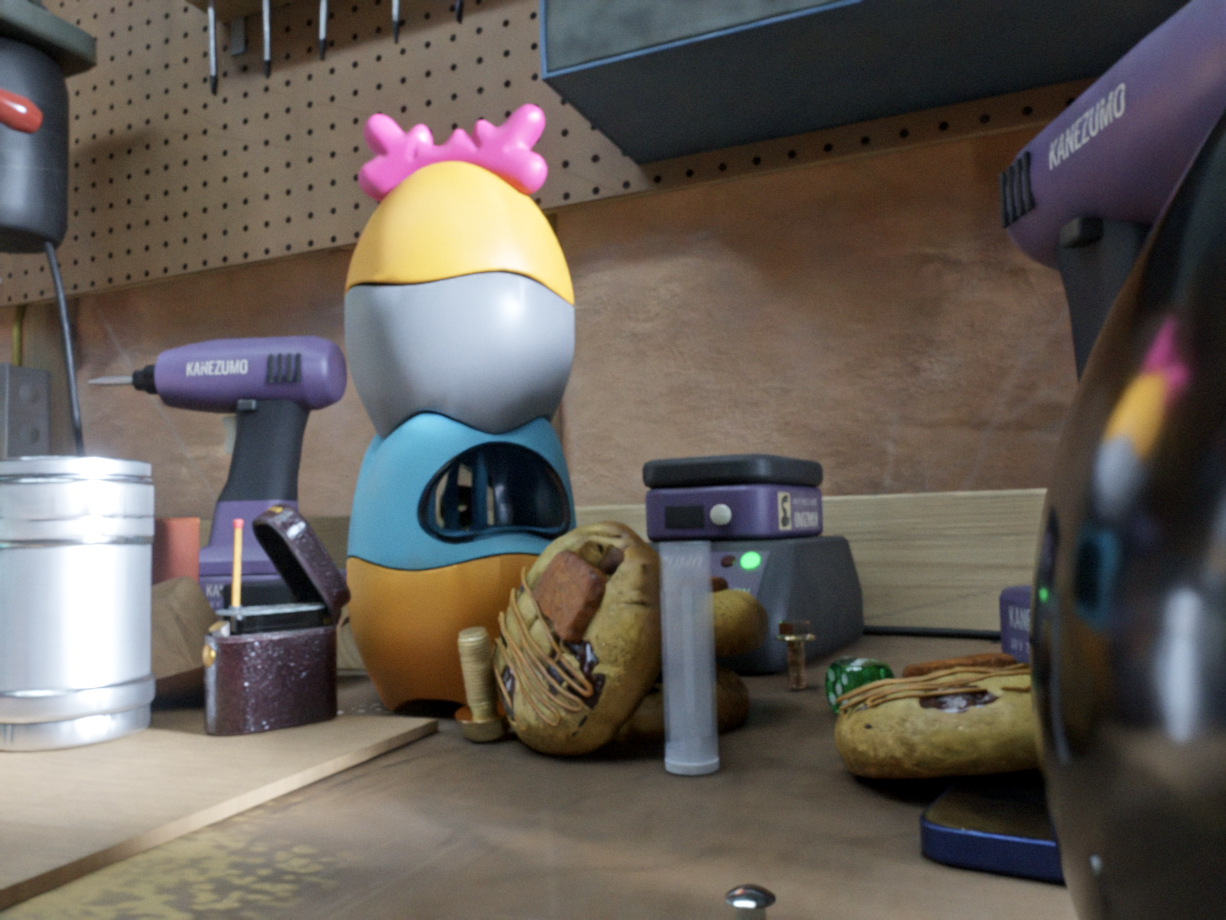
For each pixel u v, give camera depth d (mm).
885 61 561
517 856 214
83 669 318
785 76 576
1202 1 259
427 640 363
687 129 650
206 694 331
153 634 456
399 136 412
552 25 582
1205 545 55
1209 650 54
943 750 233
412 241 375
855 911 179
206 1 856
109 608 325
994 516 582
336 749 304
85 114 967
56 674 314
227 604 519
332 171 832
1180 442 59
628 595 297
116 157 945
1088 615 67
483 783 276
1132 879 62
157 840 226
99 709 318
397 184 411
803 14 507
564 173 738
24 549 315
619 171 719
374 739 317
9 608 314
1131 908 63
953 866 200
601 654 293
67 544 317
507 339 376
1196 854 54
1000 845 194
